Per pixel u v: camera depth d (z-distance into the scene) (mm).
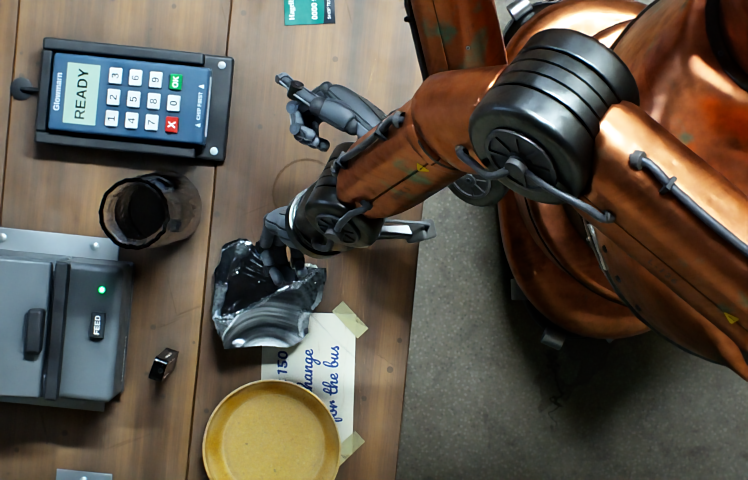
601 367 2662
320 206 1367
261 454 1740
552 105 1091
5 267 1624
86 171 1732
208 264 1736
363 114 1529
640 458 2668
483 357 2662
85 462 1745
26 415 1743
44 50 1697
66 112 1688
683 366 2662
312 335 1738
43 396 1659
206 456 1720
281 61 1726
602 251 1462
